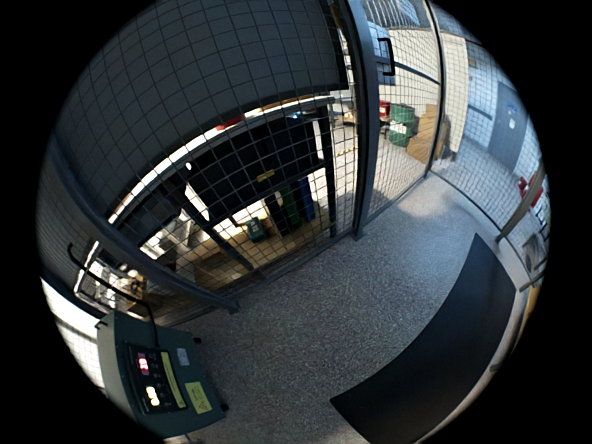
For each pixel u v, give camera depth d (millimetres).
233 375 509
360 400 295
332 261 908
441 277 587
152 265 354
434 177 1125
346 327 627
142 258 318
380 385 327
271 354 600
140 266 314
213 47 145
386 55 258
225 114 273
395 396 232
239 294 768
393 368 373
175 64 130
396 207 1036
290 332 676
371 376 387
